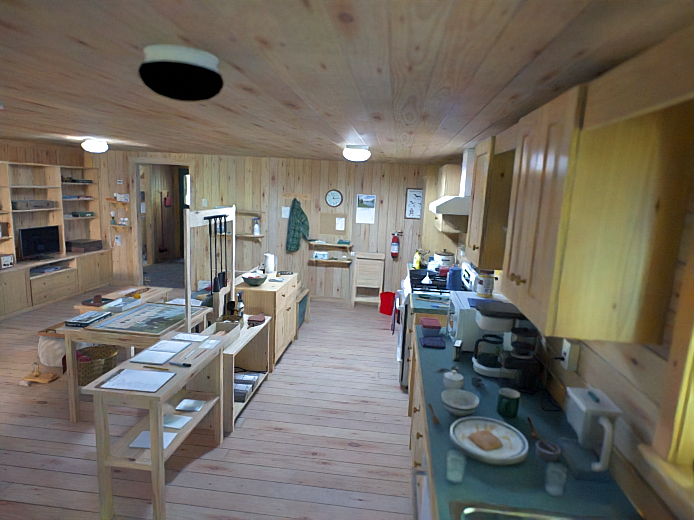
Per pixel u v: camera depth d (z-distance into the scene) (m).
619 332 1.243
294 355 4.644
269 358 4.155
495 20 0.990
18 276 5.388
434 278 4.386
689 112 1.131
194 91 1.359
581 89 1.151
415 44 1.180
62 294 6.117
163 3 0.991
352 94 1.853
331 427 3.292
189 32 1.178
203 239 6.949
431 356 2.378
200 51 1.329
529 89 1.609
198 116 2.730
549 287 1.260
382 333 5.500
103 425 2.195
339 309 6.479
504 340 2.279
